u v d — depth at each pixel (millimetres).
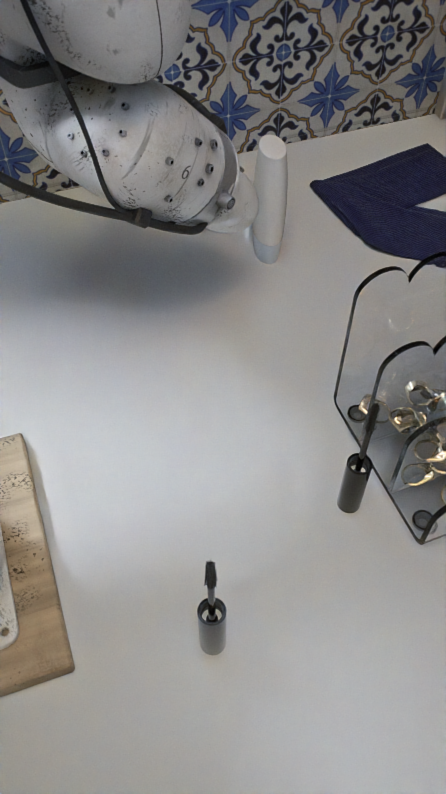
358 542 485
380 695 426
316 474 517
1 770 401
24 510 483
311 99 730
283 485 512
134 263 650
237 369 576
